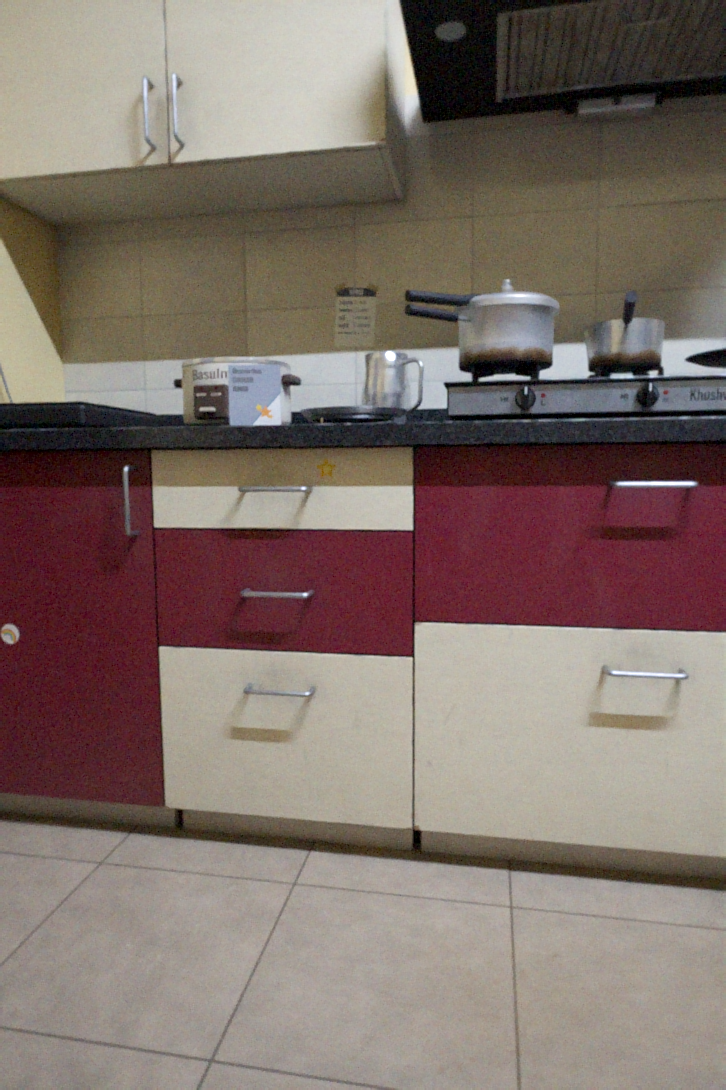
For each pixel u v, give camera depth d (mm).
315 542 1319
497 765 1302
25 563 1438
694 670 1218
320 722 1358
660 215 1656
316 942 1151
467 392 1293
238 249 1851
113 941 1156
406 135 1741
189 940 1158
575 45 1424
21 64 1574
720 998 1024
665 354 1688
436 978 1068
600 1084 883
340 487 1298
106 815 1545
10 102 1589
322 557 1320
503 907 1239
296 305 1840
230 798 1412
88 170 1574
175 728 1417
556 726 1274
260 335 1866
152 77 1523
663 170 1644
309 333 1842
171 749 1424
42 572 1433
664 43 1420
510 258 1729
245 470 1328
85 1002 1025
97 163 1567
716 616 1202
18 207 1787
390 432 1235
